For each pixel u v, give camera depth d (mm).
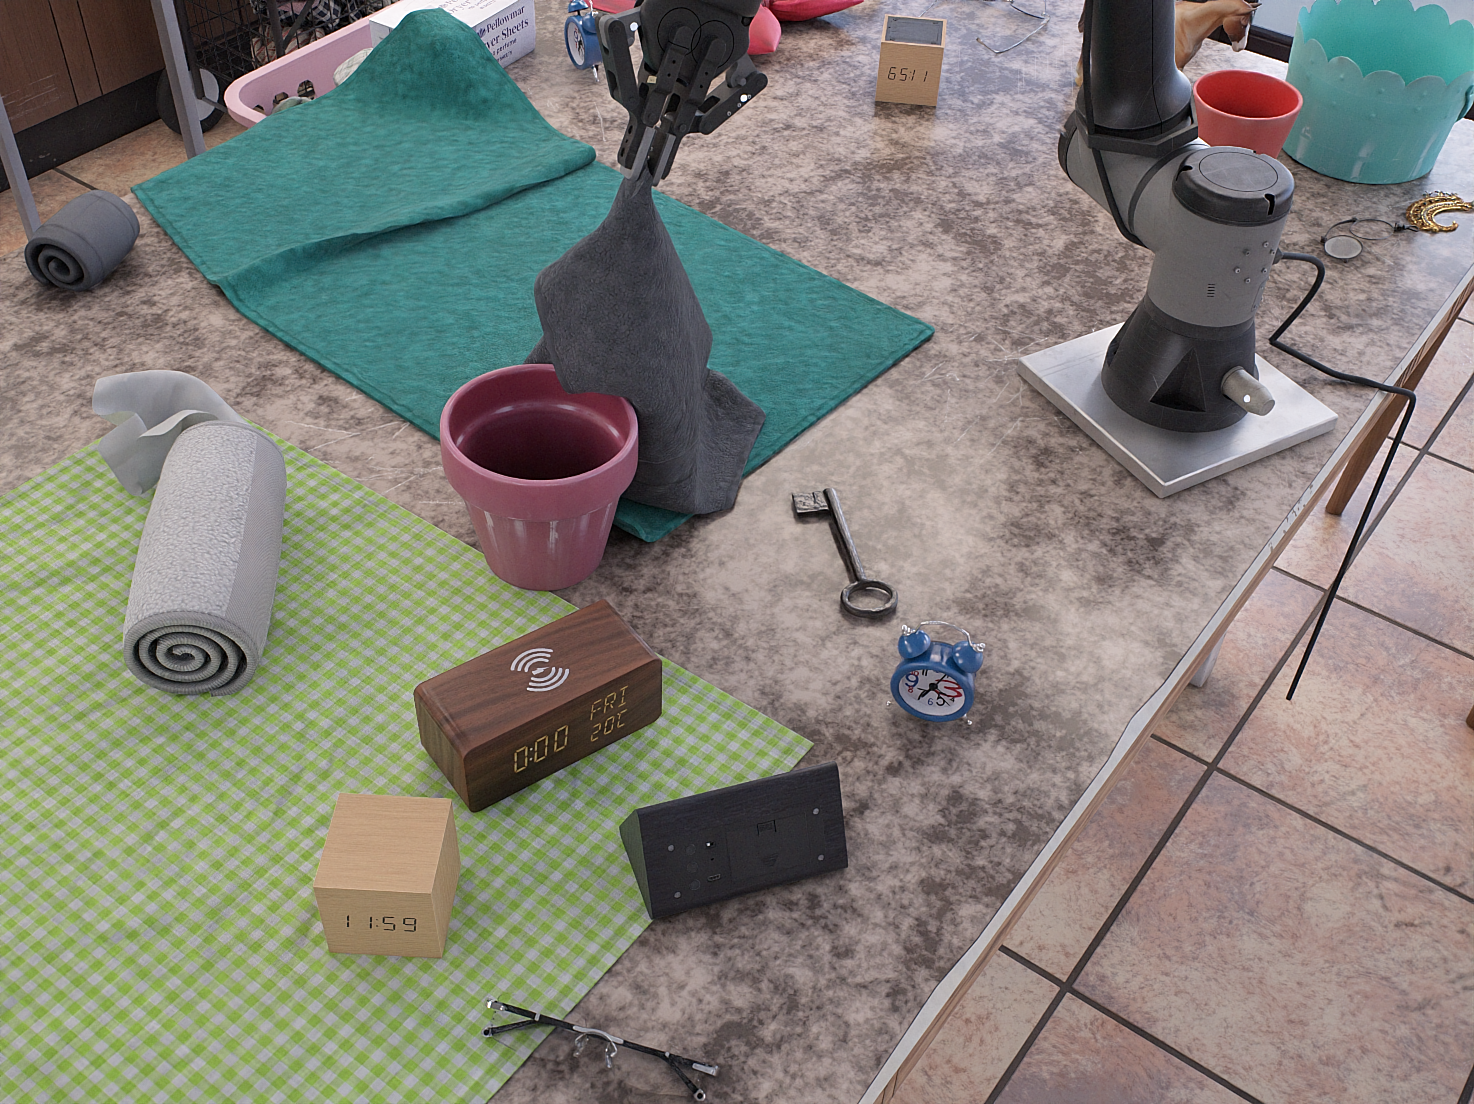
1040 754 1090
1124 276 1520
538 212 1559
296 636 1144
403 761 1065
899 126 1716
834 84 1780
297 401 1341
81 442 1293
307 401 1342
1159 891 2098
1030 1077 1899
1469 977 2021
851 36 1867
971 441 1333
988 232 1569
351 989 941
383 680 1117
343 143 1641
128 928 966
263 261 1448
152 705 1094
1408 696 2364
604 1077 908
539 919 980
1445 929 2071
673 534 1238
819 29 1877
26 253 1428
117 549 1203
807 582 1204
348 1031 922
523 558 1152
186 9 3225
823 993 951
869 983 957
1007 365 1412
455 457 1099
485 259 1497
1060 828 1049
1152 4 1198
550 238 1527
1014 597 1200
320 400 1343
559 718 1027
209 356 1382
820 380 1379
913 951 974
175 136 3414
